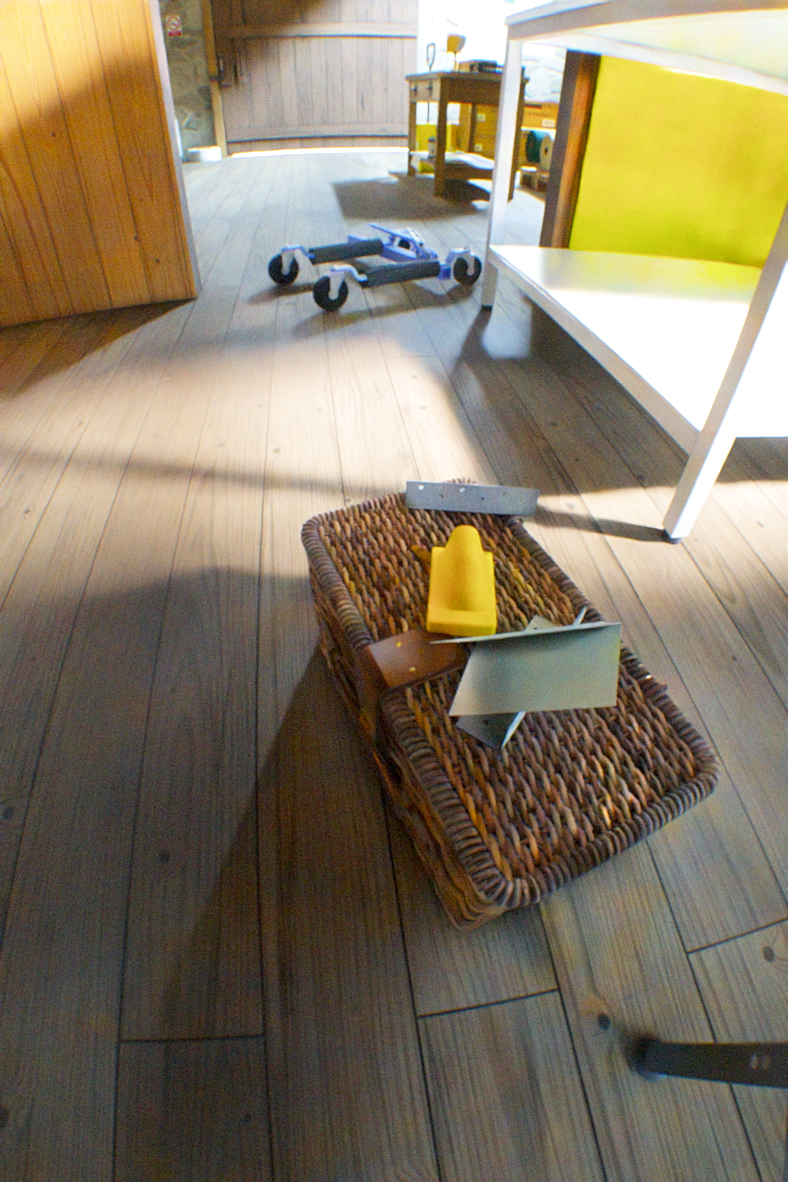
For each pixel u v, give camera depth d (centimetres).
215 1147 40.8
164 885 58.4
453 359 152.3
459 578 56.9
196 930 55.3
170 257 178.8
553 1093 44.7
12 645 81.3
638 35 107.6
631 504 108.4
